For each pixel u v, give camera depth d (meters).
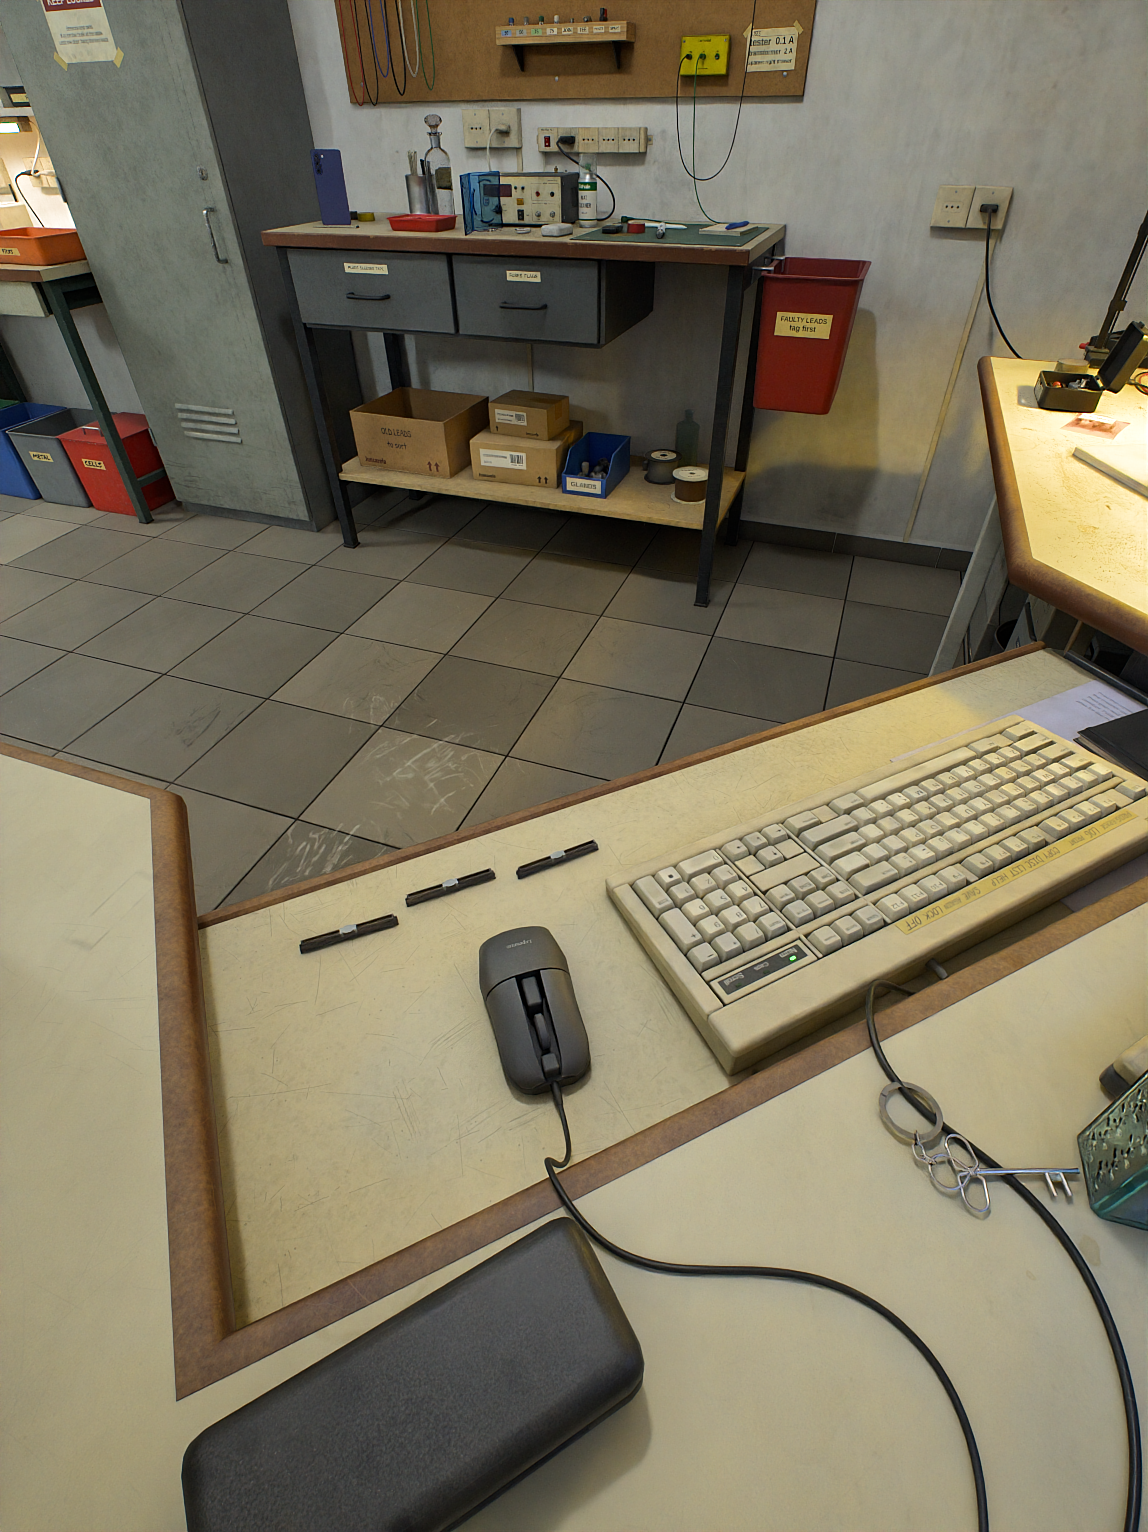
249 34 1.930
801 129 1.842
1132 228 1.749
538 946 0.502
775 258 1.875
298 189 2.206
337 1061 0.480
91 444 2.595
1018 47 1.627
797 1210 0.332
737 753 0.707
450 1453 0.242
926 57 1.687
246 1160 0.434
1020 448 1.080
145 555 2.517
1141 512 0.906
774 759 0.700
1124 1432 0.274
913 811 0.611
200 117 1.876
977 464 2.180
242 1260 0.396
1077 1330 0.297
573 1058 0.459
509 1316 0.271
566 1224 0.295
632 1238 0.324
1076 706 0.757
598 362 2.365
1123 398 1.270
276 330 2.253
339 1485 0.236
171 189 2.018
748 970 0.491
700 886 0.551
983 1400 0.281
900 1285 0.310
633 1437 0.275
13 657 2.047
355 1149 0.439
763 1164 0.347
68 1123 0.362
